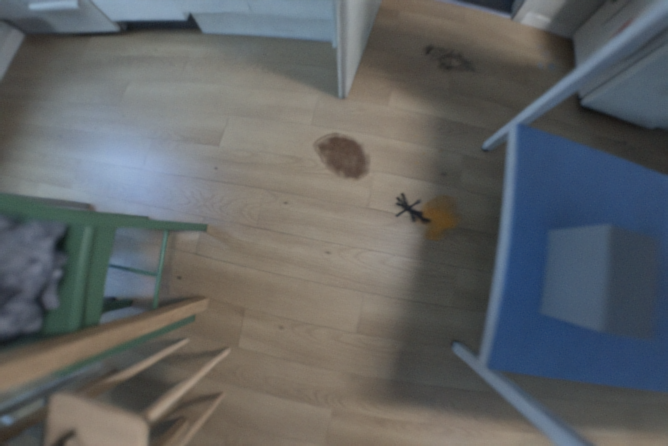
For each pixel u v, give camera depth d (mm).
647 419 747
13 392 771
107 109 946
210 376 793
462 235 858
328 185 885
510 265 613
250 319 822
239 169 896
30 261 339
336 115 923
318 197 879
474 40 980
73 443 359
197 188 888
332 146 904
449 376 791
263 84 948
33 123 947
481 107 930
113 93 958
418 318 820
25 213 300
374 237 858
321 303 829
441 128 915
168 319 609
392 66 956
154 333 615
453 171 890
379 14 1000
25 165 915
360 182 886
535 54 973
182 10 827
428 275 840
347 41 637
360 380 792
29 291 344
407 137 909
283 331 816
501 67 960
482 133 913
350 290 835
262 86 946
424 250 851
